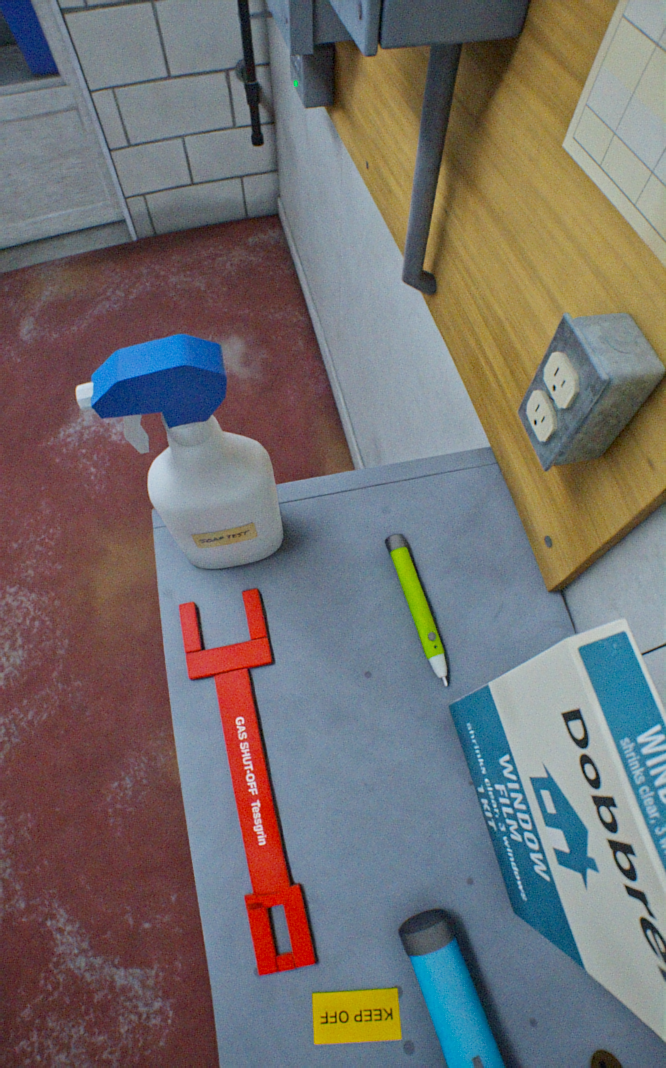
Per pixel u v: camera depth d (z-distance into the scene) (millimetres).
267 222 2120
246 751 450
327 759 453
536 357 441
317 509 557
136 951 1058
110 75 1530
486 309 514
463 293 559
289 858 418
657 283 280
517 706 306
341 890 405
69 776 1229
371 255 950
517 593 511
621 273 308
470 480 566
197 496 404
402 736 459
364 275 1035
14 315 1948
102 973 1039
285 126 1559
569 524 445
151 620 1400
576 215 335
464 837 419
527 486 513
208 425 355
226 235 2090
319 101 862
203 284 1956
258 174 1962
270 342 1806
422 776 443
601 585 440
